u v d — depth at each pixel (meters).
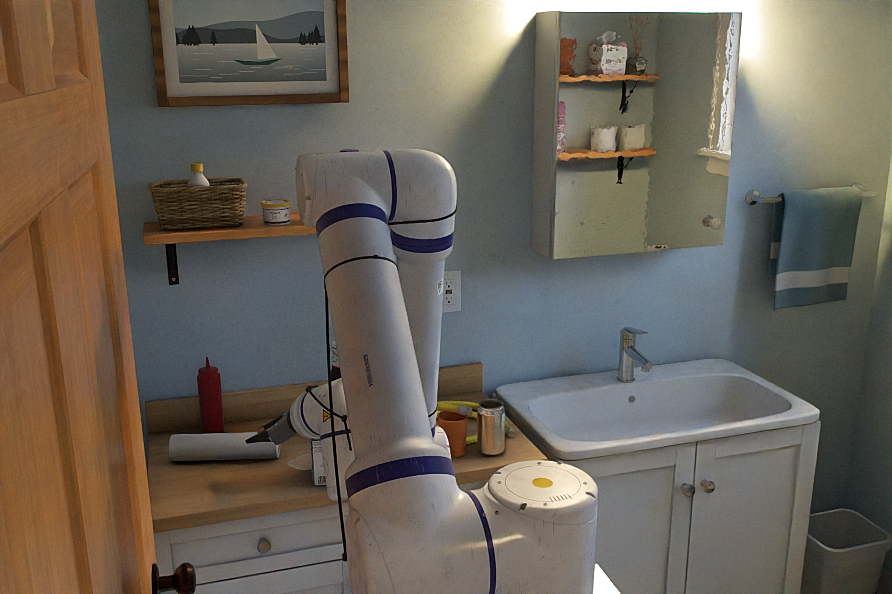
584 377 2.515
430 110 2.218
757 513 2.308
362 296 1.319
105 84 1.975
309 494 1.880
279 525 1.895
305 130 2.137
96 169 1.161
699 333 2.653
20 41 0.758
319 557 1.946
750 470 2.261
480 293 2.395
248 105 2.081
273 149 2.125
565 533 1.191
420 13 2.147
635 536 2.203
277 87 2.074
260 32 2.030
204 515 1.815
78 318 0.933
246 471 1.985
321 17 2.062
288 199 2.168
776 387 2.431
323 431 1.707
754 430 2.204
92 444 0.960
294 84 2.084
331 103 2.139
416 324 1.578
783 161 2.582
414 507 1.172
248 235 1.992
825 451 2.936
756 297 2.682
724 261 2.611
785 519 2.344
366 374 1.272
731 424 2.195
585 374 2.538
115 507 1.109
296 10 2.041
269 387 2.262
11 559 0.644
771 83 2.500
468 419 2.255
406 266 1.535
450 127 2.246
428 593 1.148
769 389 2.428
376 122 2.185
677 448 2.160
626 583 2.235
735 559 2.327
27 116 0.764
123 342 1.267
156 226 2.026
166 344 2.171
